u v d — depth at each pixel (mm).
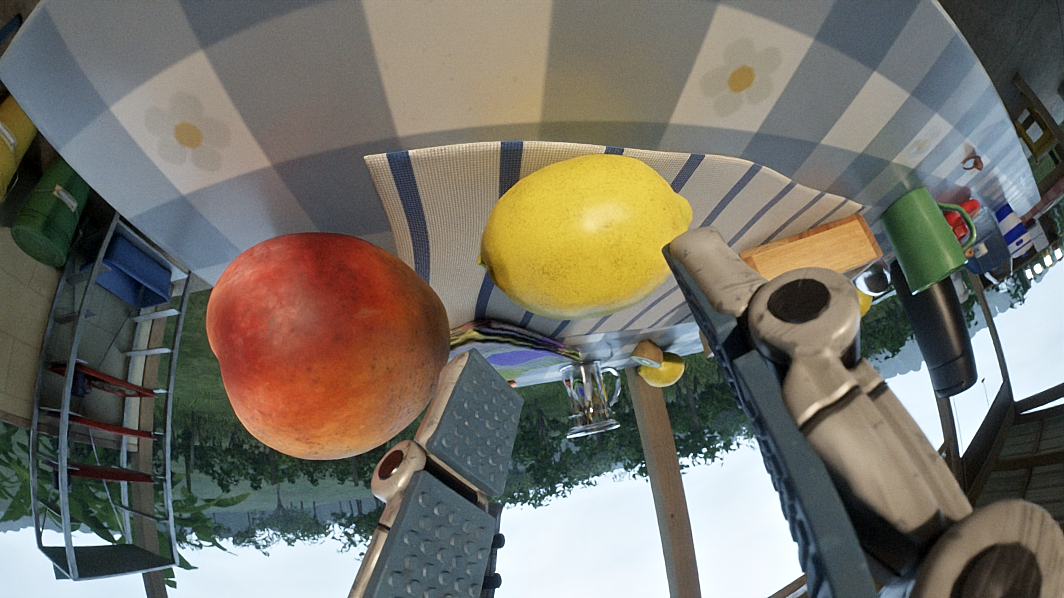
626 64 109
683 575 836
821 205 219
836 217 242
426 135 127
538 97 119
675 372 625
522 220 123
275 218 146
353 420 122
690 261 60
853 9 71
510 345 347
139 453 795
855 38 84
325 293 113
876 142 148
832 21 80
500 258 131
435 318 171
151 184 95
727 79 115
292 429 107
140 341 954
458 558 54
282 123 101
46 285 427
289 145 111
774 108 130
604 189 116
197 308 1543
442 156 137
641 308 377
